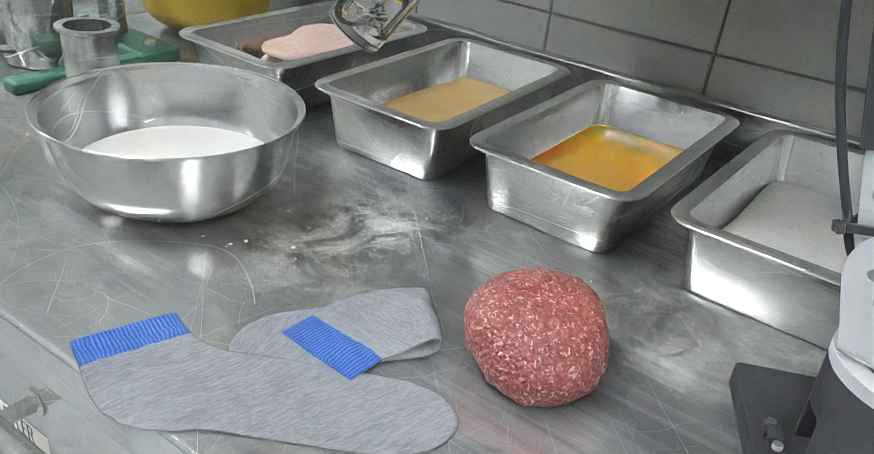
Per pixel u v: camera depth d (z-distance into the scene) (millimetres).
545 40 957
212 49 846
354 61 892
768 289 568
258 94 714
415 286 586
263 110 714
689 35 850
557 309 484
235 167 585
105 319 521
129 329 511
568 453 453
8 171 684
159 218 596
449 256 628
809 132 789
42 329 508
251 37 931
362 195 706
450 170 761
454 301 574
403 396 478
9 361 619
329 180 726
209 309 540
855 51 764
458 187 738
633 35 889
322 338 515
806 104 806
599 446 460
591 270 630
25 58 883
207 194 587
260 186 621
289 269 591
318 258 608
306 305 553
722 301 597
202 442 436
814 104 801
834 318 547
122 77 698
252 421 449
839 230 391
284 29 968
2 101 811
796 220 672
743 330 577
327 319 533
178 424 443
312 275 587
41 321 514
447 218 683
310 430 447
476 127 763
